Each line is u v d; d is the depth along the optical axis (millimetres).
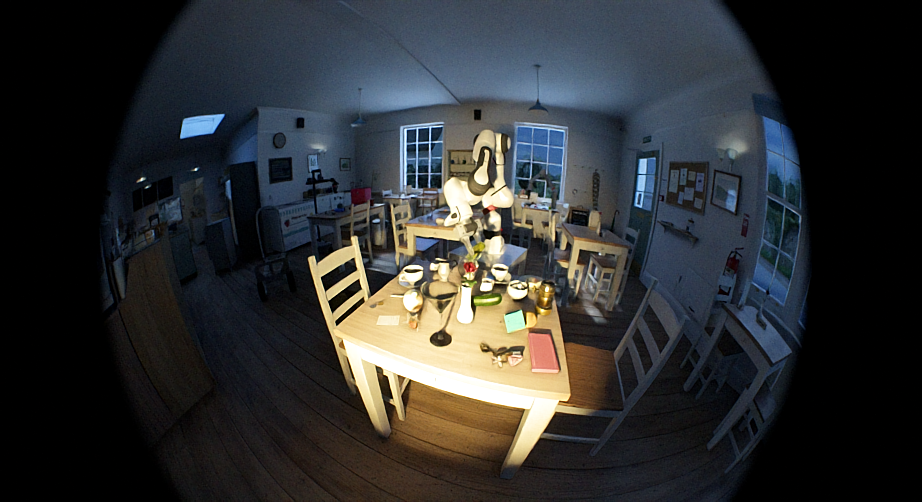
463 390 597
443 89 3400
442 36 1762
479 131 4459
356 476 700
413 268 1045
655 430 732
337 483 633
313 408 1007
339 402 1100
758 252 478
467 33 1693
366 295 1280
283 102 2701
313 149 4155
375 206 3328
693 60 628
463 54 2178
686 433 569
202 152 2840
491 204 1326
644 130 2498
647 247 2616
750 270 576
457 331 718
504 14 1296
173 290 595
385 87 3200
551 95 3179
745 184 572
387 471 763
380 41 1706
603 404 665
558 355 599
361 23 1303
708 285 1150
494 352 621
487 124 4349
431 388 1302
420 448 911
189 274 1951
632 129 2934
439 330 720
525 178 4594
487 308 850
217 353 1064
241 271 2586
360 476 706
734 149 631
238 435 597
